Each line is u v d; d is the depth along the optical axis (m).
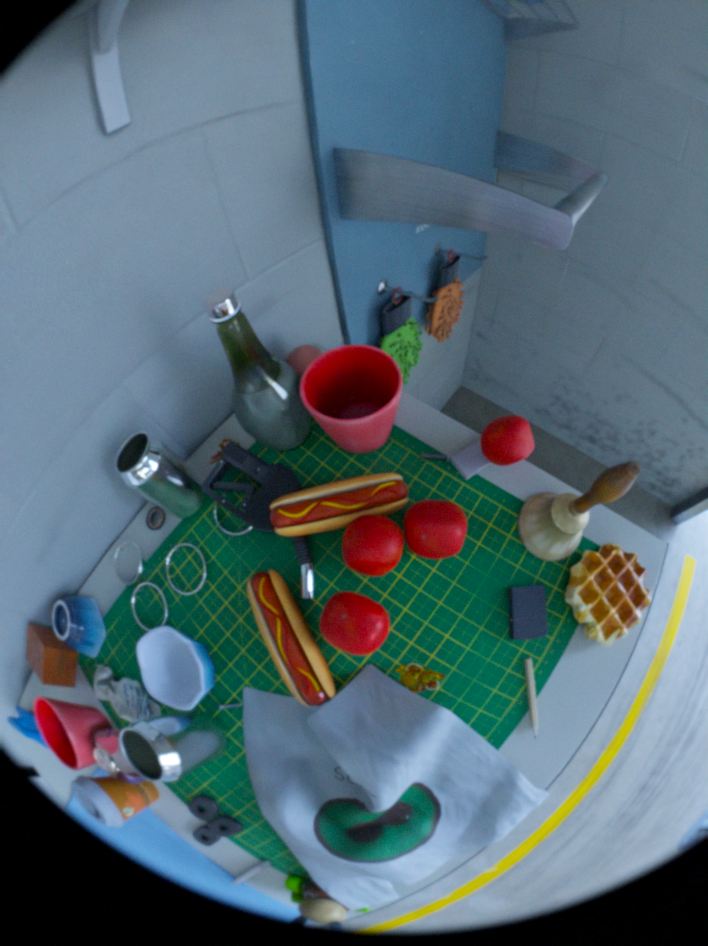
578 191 0.305
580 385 1.084
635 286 0.703
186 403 0.345
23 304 0.119
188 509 0.305
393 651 0.246
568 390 1.140
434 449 0.377
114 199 0.154
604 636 0.225
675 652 0.712
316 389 0.346
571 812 0.343
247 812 0.104
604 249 0.695
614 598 0.246
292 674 0.208
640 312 0.743
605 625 0.233
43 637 0.140
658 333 0.740
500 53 0.370
